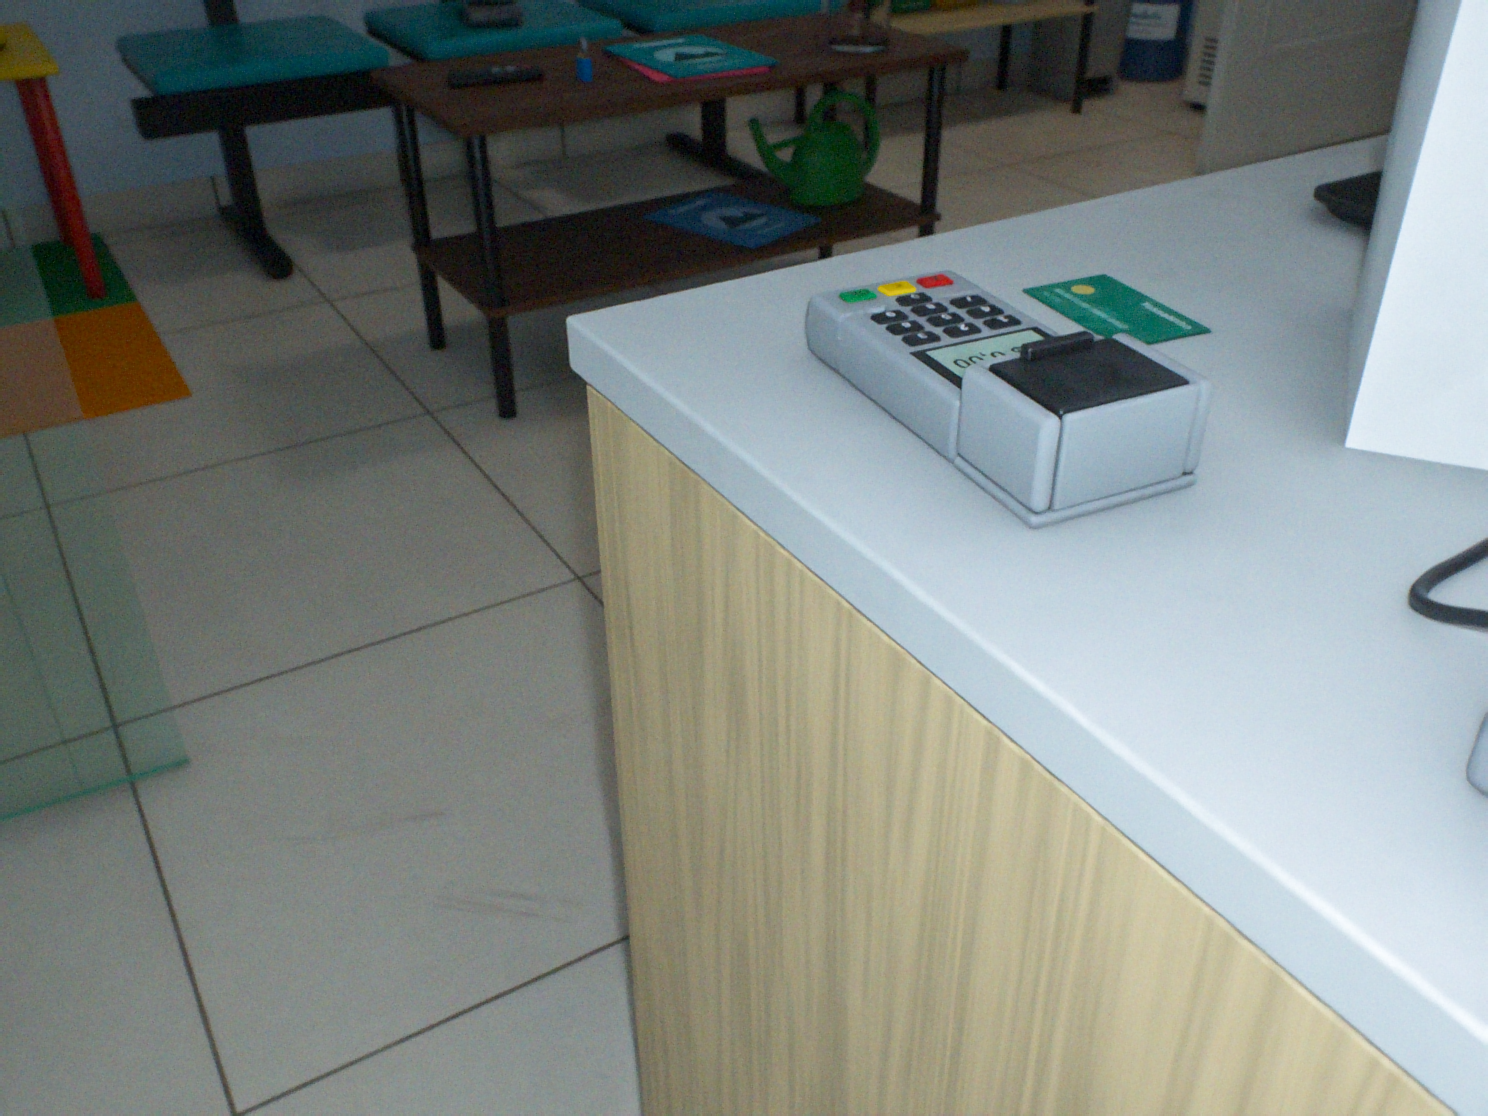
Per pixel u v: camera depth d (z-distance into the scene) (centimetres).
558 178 337.9
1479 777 36.7
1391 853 35.3
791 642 55.6
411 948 126.4
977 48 409.8
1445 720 39.9
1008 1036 49.3
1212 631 43.8
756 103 376.9
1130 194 83.9
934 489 52.0
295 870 135.1
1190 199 82.9
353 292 271.4
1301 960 34.9
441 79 215.4
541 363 241.0
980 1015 50.7
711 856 71.4
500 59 227.8
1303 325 65.7
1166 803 37.7
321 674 162.8
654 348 63.8
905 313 59.5
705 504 59.1
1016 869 45.5
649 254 231.7
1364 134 364.6
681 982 82.5
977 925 48.9
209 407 226.3
